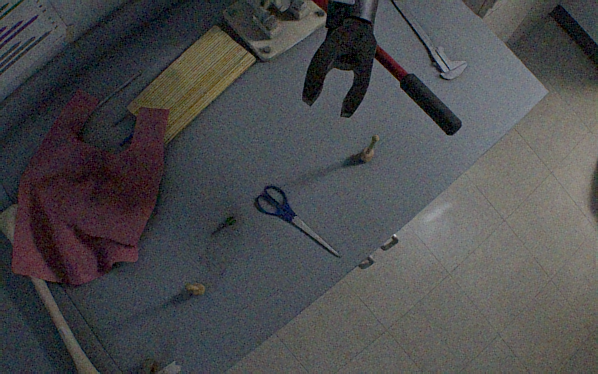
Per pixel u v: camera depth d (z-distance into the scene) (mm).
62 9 810
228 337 862
